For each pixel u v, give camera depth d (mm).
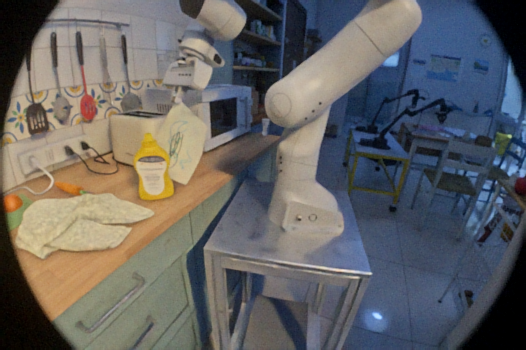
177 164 690
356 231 627
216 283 582
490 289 761
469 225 2000
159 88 996
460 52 3492
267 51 2141
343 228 638
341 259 528
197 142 713
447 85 3759
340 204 756
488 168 1534
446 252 1668
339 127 4743
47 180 712
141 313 559
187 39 582
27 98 643
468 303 1064
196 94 924
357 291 518
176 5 1184
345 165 3245
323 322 1166
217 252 538
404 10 367
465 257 1108
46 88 702
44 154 719
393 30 386
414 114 1993
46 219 435
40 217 435
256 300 1015
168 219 580
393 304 1263
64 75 753
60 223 460
